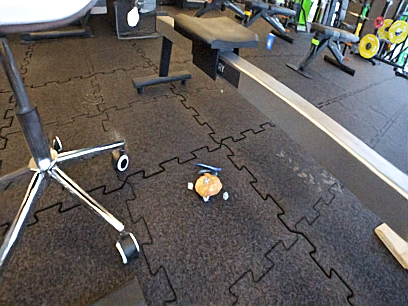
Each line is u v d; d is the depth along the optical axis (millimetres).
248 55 2304
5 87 1088
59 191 667
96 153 666
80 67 1434
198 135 1043
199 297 526
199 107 1247
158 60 1730
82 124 956
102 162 805
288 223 746
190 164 886
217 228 688
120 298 427
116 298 425
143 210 687
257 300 540
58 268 497
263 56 2404
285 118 558
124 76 1410
